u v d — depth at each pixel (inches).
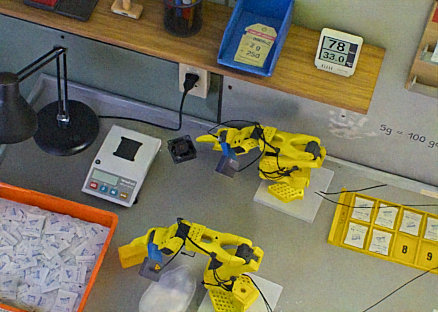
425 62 72.42
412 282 82.74
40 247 82.64
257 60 71.69
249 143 81.74
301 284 82.28
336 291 82.02
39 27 86.45
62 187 86.93
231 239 73.51
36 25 86.34
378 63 72.30
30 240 82.88
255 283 81.38
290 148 80.22
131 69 87.32
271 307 80.18
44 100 92.37
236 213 86.02
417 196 87.68
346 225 85.17
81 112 90.79
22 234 82.99
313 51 72.74
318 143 80.48
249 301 77.71
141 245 77.51
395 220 85.99
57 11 73.73
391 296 81.93
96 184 85.51
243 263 72.92
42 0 74.00
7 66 94.14
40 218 84.04
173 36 73.11
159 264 73.70
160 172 88.20
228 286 78.49
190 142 89.36
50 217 84.43
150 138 87.94
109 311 80.27
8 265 81.46
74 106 91.18
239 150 82.59
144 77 87.74
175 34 72.83
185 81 81.82
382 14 70.17
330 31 69.15
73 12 73.98
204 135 84.90
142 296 81.14
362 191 87.78
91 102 92.43
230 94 85.48
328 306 81.20
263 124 87.85
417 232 85.24
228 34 71.38
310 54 72.57
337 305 81.28
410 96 77.25
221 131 84.28
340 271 83.10
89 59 88.21
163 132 90.73
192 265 82.95
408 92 76.90
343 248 84.38
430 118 78.84
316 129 85.69
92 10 73.98
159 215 85.63
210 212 85.98
